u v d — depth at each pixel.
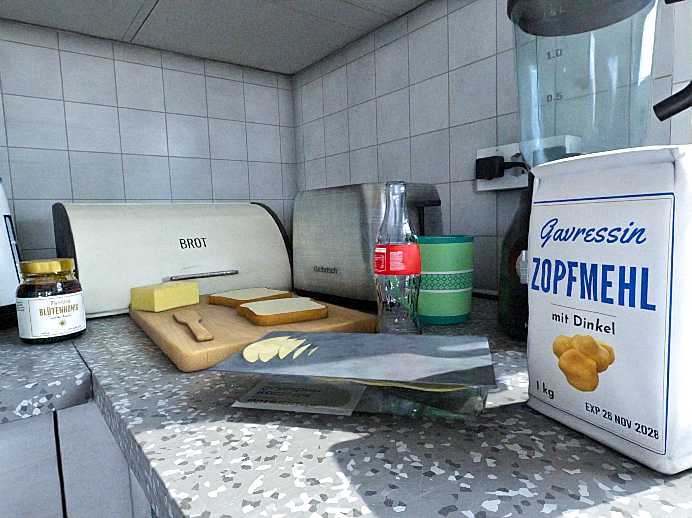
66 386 0.411
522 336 0.459
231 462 0.253
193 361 0.410
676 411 0.218
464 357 0.329
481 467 0.239
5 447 0.410
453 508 0.206
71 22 0.867
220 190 1.119
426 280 0.553
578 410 0.267
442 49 0.816
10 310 0.633
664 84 0.553
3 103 0.848
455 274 0.546
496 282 0.768
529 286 0.298
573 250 0.259
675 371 0.216
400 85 0.906
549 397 0.287
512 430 0.279
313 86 1.148
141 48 0.990
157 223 0.778
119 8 0.818
